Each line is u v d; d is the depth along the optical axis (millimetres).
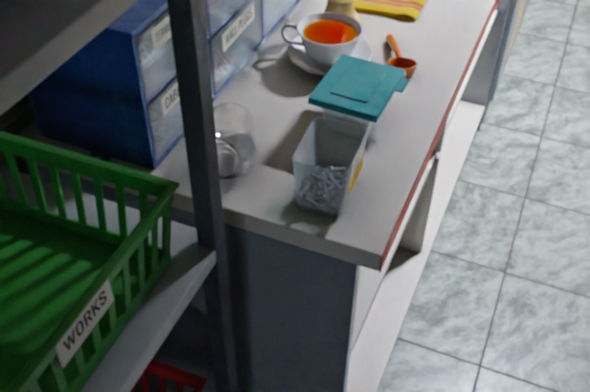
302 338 1055
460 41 1227
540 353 1810
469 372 1767
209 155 746
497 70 2357
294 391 1166
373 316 1754
